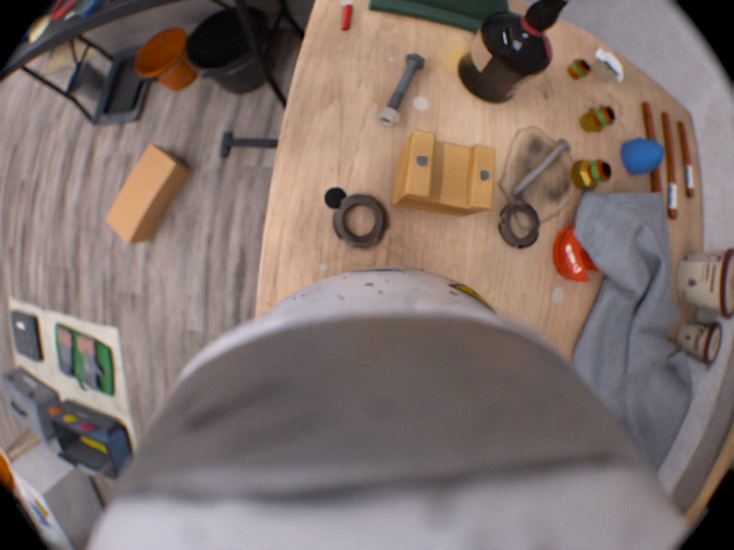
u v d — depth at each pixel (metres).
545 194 0.267
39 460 0.814
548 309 0.277
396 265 0.265
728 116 0.183
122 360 1.081
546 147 0.264
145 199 0.902
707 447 0.201
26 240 0.989
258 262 1.084
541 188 0.266
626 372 0.280
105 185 1.014
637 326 0.271
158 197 0.930
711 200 0.267
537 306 0.276
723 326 0.236
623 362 0.280
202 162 1.040
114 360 1.077
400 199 0.225
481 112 0.258
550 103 0.260
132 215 0.903
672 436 0.233
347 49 0.246
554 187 0.267
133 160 1.016
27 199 0.969
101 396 1.087
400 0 0.231
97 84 0.884
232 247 1.075
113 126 0.990
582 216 0.245
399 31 0.246
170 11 0.775
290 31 1.008
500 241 0.269
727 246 0.237
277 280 0.261
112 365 1.065
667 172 0.273
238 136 1.040
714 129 0.227
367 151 0.256
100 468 0.946
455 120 0.257
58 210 0.999
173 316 1.081
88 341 1.001
